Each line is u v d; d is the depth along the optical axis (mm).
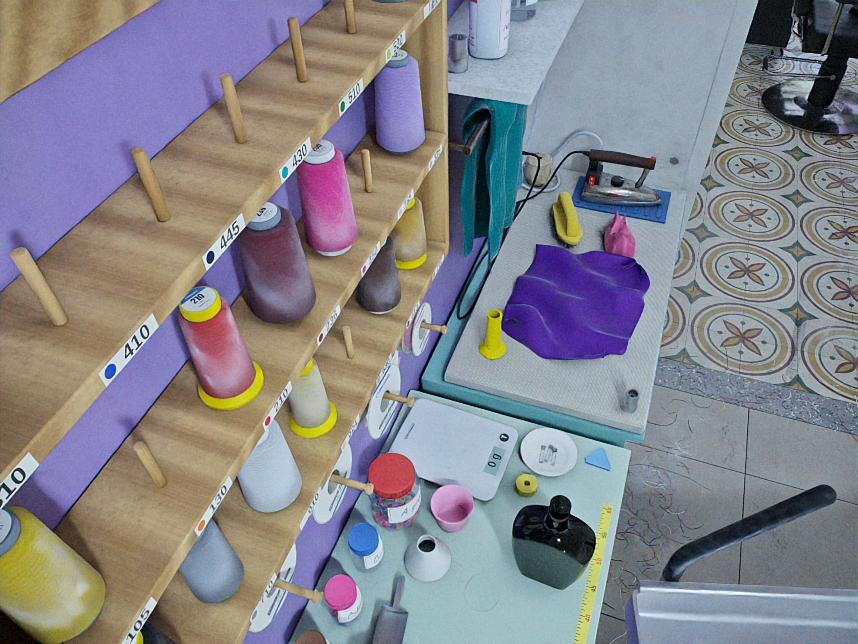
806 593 1154
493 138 1116
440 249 1019
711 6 1525
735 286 2785
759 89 3885
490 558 1156
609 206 1794
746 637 1193
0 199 410
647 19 1592
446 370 1419
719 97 1657
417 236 954
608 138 1839
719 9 1524
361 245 736
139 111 501
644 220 1758
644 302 1521
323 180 653
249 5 596
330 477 907
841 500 2120
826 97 3616
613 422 1328
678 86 1676
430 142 874
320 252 726
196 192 489
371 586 1129
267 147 527
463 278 1649
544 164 1823
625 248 1604
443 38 801
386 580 1135
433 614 1095
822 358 2511
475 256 1719
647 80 1692
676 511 2109
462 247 1563
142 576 489
